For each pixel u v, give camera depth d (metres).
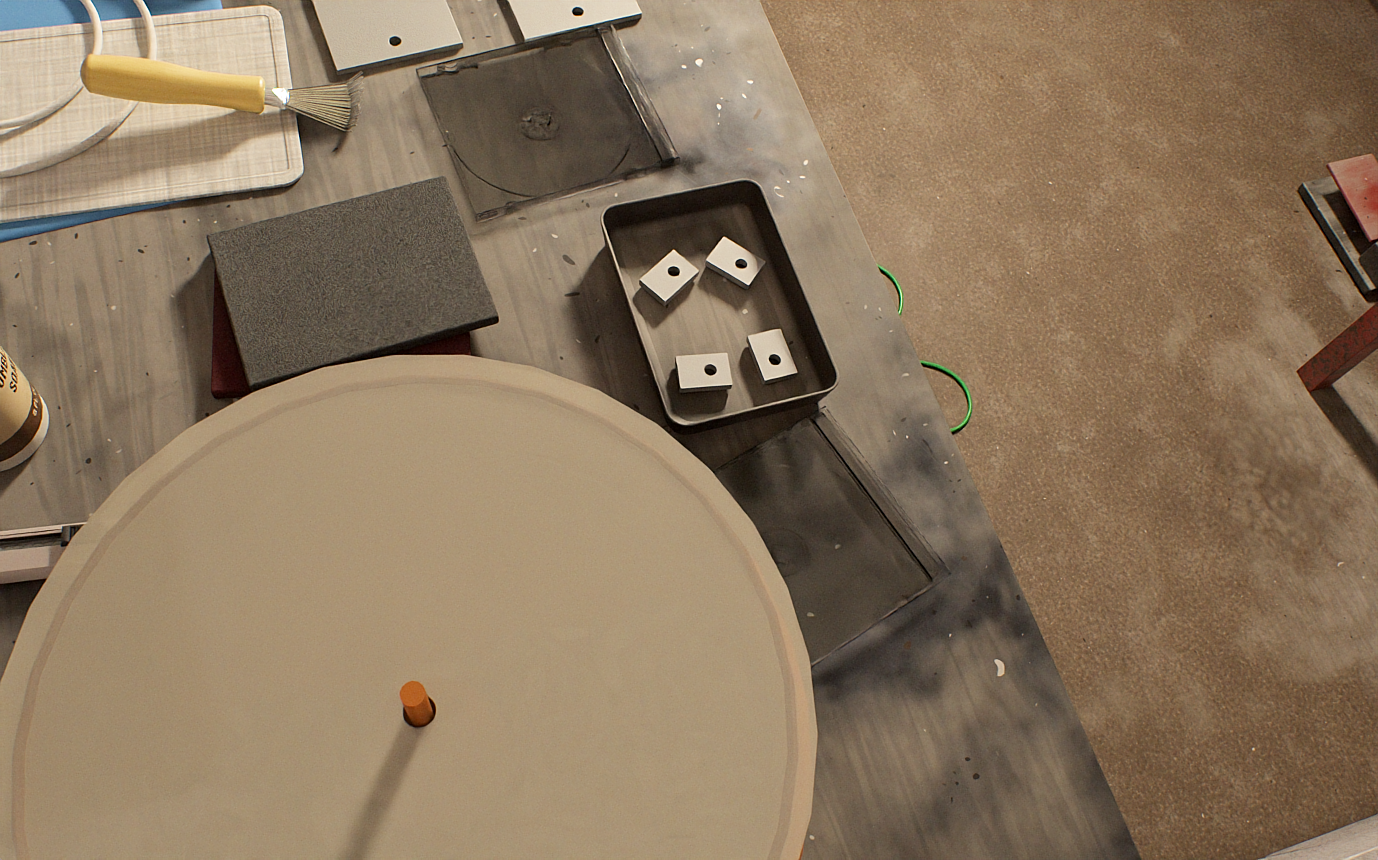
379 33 0.812
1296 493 1.760
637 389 0.722
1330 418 1.823
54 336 0.697
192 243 0.733
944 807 0.634
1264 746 1.589
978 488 1.708
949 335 1.814
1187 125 2.048
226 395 0.687
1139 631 1.641
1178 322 1.869
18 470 0.660
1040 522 1.696
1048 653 0.678
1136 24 2.138
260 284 0.705
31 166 0.734
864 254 0.782
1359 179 1.938
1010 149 1.983
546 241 0.760
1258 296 1.907
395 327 0.702
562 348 0.728
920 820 0.630
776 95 0.832
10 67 0.770
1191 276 1.910
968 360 1.799
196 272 0.724
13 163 0.739
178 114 0.768
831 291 0.767
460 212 0.763
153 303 0.712
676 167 0.796
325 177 0.763
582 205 0.775
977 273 1.869
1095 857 0.632
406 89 0.800
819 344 0.726
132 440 0.674
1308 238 1.969
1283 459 1.783
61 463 0.664
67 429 0.673
